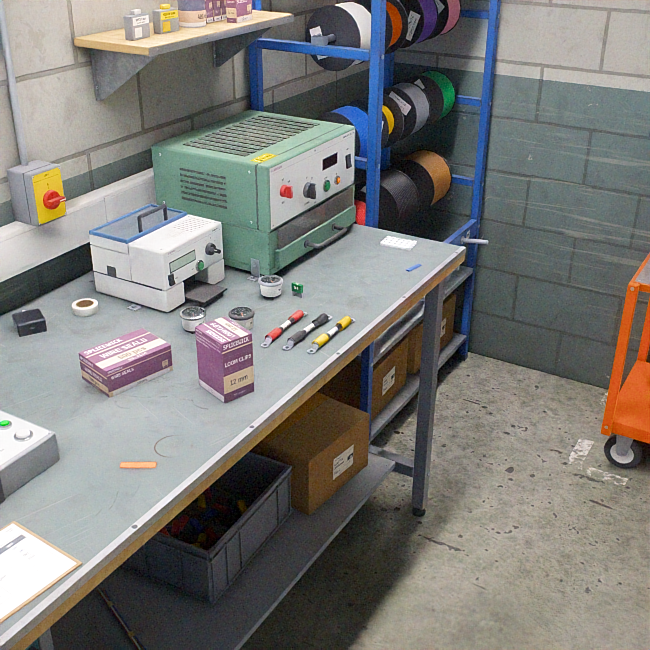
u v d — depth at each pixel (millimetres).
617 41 2881
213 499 2512
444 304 3353
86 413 1622
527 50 3043
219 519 2435
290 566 2284
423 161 3133
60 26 1925
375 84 2344
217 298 2055
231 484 2522
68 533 1329
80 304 2002
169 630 2090
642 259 3132
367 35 2449
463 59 3173
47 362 1788
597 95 2983
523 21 3010
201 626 2101
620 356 2723
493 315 3539
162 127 2300
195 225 2051
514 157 3224
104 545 1306
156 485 1434
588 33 2917
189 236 1990
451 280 3304
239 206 2100
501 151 3241
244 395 1680
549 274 3341
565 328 3398
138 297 2005
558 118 3083
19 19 1827
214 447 1529
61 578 1243
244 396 1677
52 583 1232
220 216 2143
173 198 2200
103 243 1995
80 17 1968
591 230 3186
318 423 2539
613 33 2877
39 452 1444
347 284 2131
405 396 3135
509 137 3203
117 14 2064
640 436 2827
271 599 2180
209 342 1626
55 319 1958
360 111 2625
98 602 2168
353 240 2384
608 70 2932
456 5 2932
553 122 3098
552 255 3303
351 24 2403
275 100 2730
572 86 3014
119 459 1496
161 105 2276
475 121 3245
